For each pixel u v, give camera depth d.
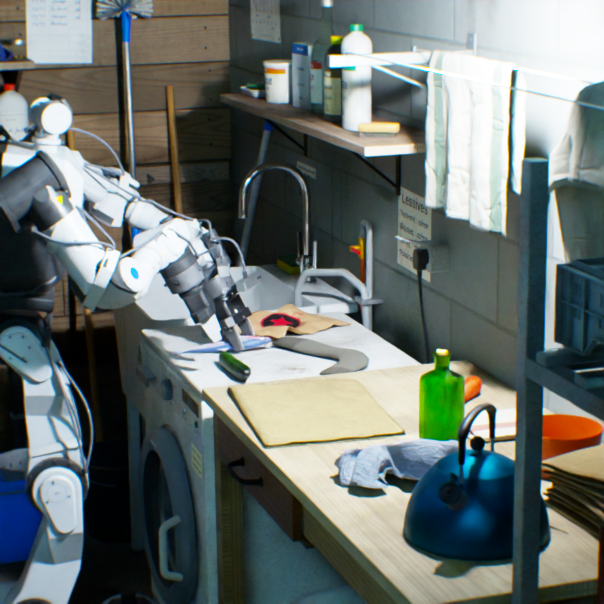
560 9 3.126
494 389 3.470
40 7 5.100
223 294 3.869
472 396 3.395
